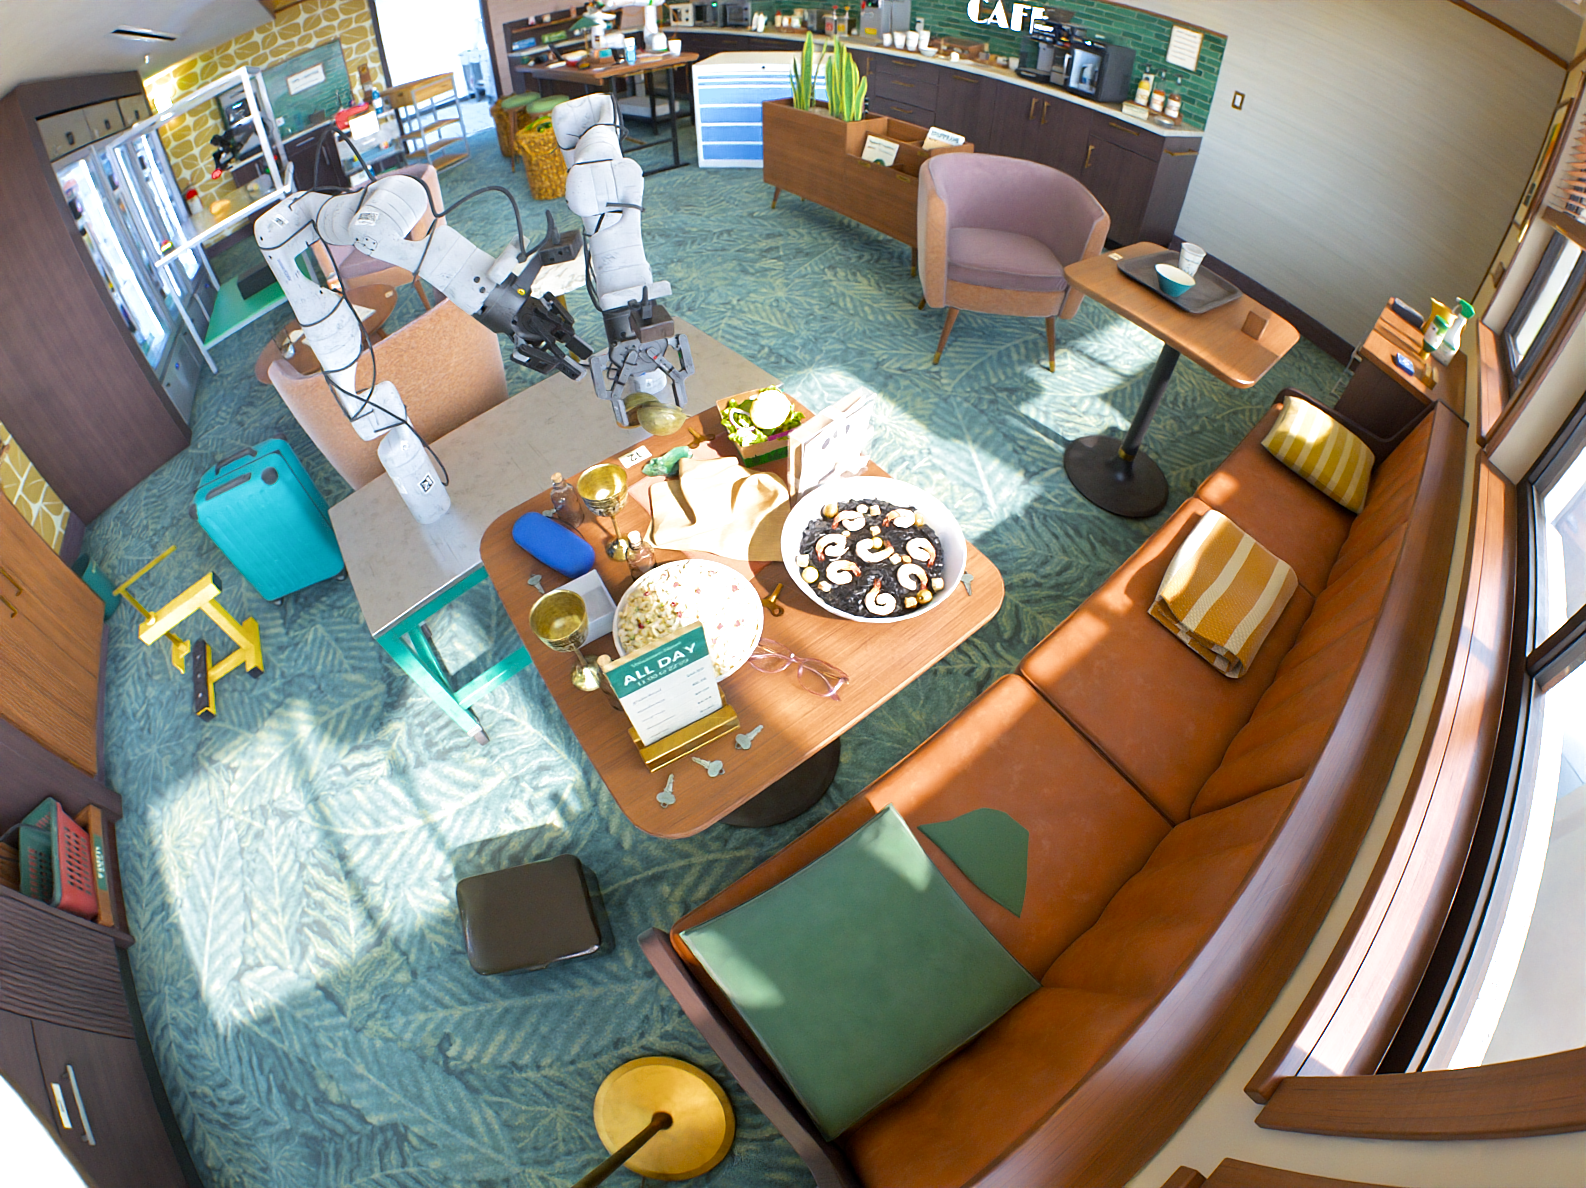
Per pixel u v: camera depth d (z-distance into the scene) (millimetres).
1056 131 3090
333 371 861
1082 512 2001
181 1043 807
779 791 1430
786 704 794
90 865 942
